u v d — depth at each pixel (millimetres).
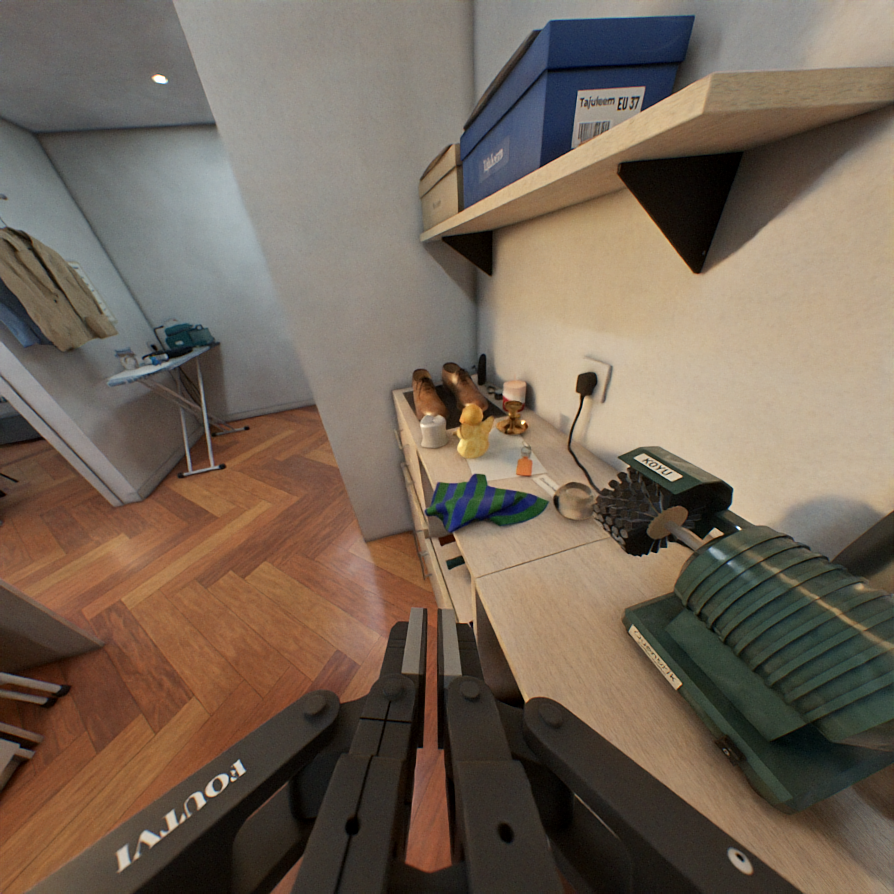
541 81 351
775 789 234
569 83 349
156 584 1598
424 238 918
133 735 1047
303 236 905
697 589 278
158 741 1025
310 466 2441
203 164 2388
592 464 661
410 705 70
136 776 955
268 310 3018
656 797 52
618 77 355
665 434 511
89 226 2403
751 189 340
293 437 2940
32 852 844
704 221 369
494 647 618
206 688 1147
